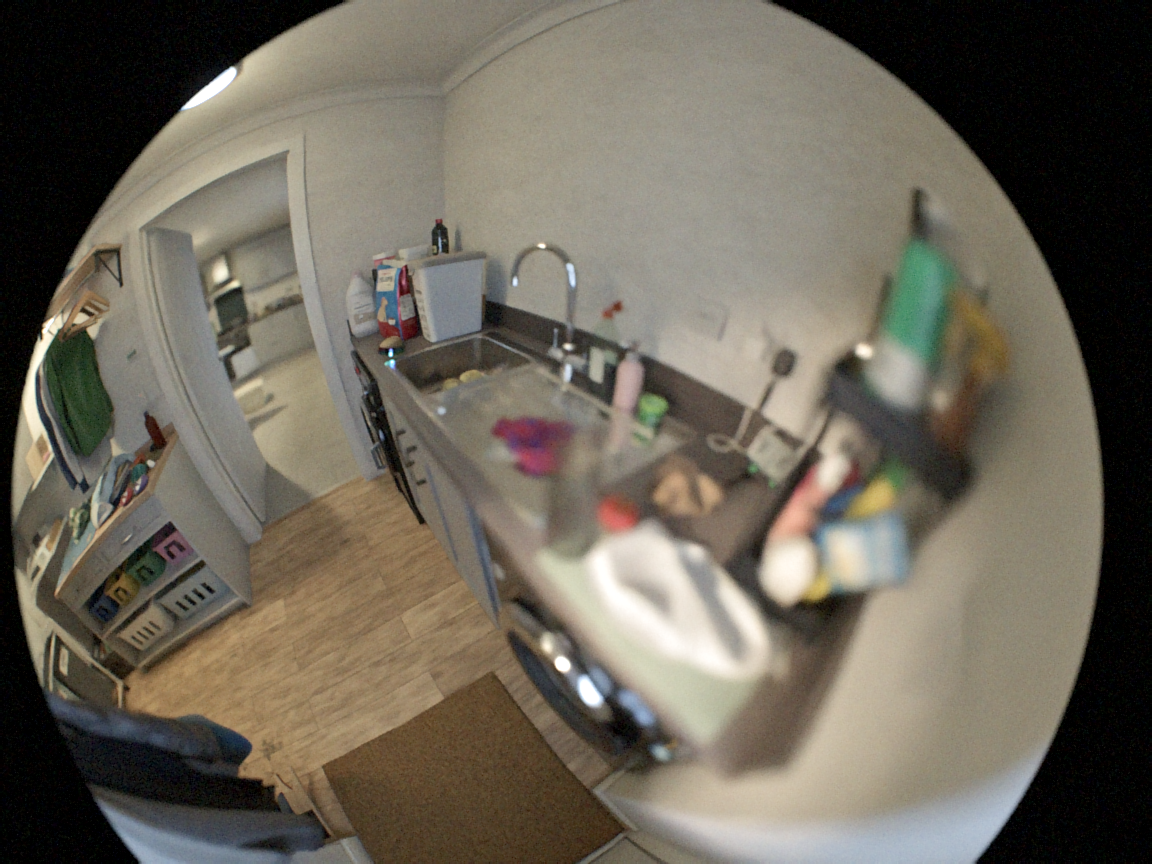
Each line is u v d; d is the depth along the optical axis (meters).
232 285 2.564
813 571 0.366
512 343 1.149
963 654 0.082
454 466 0.646
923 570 0.212
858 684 0.214
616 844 0.731
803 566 0.368
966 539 0.144
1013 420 0.083
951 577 0.148
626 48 0.234
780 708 0.323
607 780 0.873
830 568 0.308
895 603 0.243
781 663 0.372
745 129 0.288
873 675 0.198
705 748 0.308
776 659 0.376
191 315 0.888
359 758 0.888
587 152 0.582
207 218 0.875
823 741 0.196
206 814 0.158
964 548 0.142
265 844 0.244
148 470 0.679
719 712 0.335
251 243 2.541
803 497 0.404
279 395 3.032
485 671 1.210
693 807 0.300
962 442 0.146
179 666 0.882
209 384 1.177
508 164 0.793
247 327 3.112
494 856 0.699
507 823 0.796
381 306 1.149
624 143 0.497
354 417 1.672
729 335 0.636
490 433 0.723
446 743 0.989
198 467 1.087
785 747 0.227
